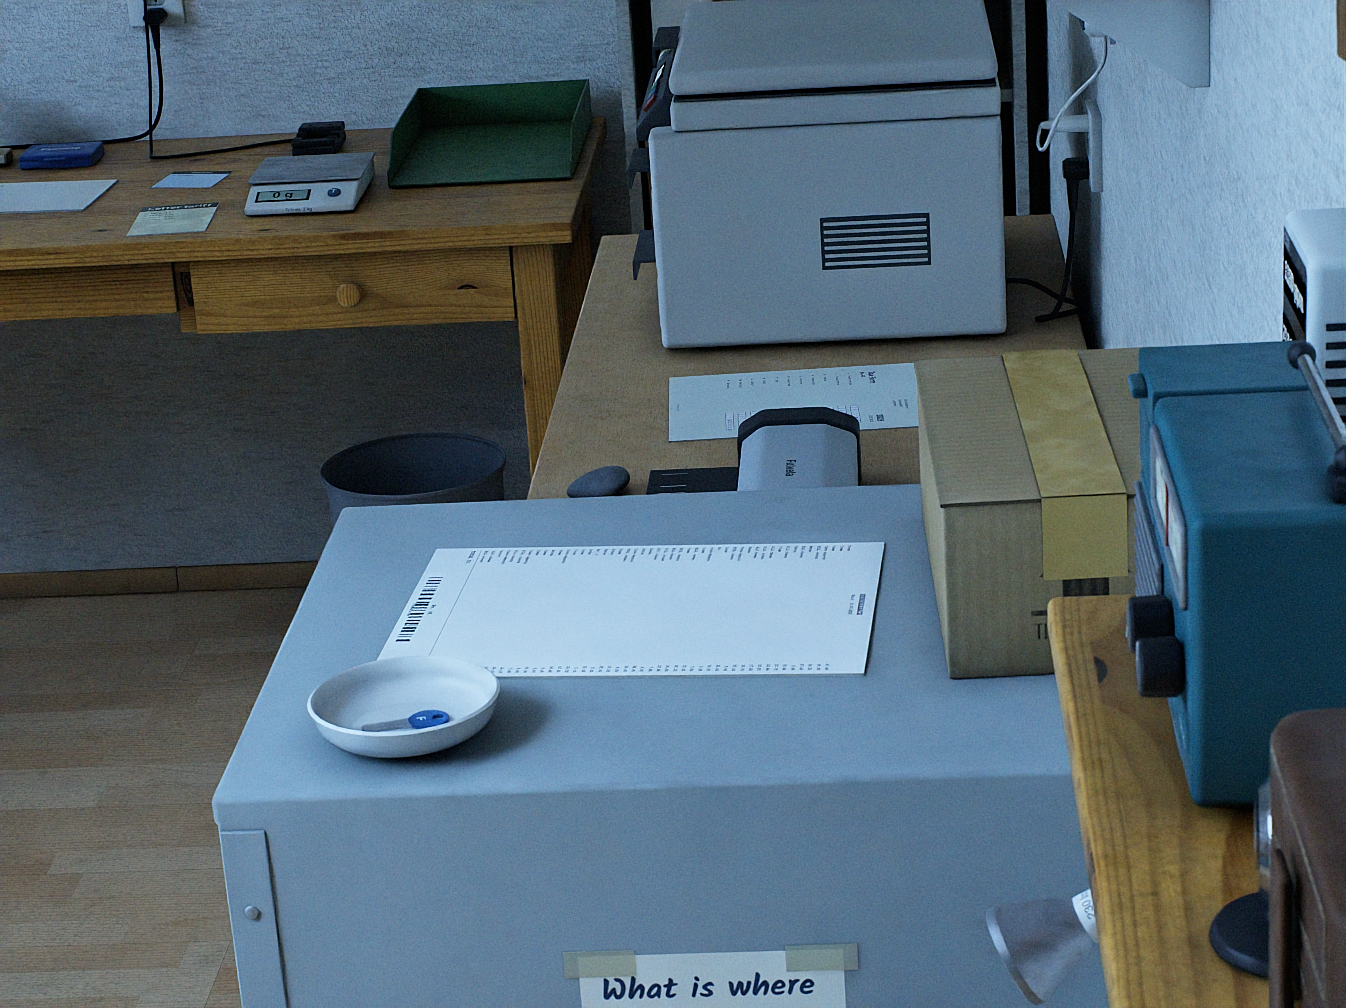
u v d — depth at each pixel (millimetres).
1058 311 3300
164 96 4497
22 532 4760
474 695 1726
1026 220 3748
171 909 3748
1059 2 2117
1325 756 910
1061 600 1417
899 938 1652
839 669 1751
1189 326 2347
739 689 1737
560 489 2930
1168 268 2500
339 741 1664
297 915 1668
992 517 1693
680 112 3218
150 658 4520
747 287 3283
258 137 4464
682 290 3288
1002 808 1620
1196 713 1178
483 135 4355
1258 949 1079
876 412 3082
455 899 1659
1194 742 1183
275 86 4482
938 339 3308
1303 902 876
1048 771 1612
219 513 4730
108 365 4653
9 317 4015
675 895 1650
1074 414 1816
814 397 3141
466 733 1668
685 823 1634
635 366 3287
